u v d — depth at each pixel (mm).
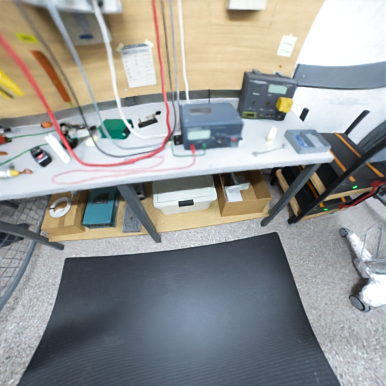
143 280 999
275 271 1023
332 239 1139
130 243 1152
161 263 1071
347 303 876
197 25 517
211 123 483
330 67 736
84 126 610
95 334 793
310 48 670
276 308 881
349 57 726
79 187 496
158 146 585
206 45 583
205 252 1118
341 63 743
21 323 826
